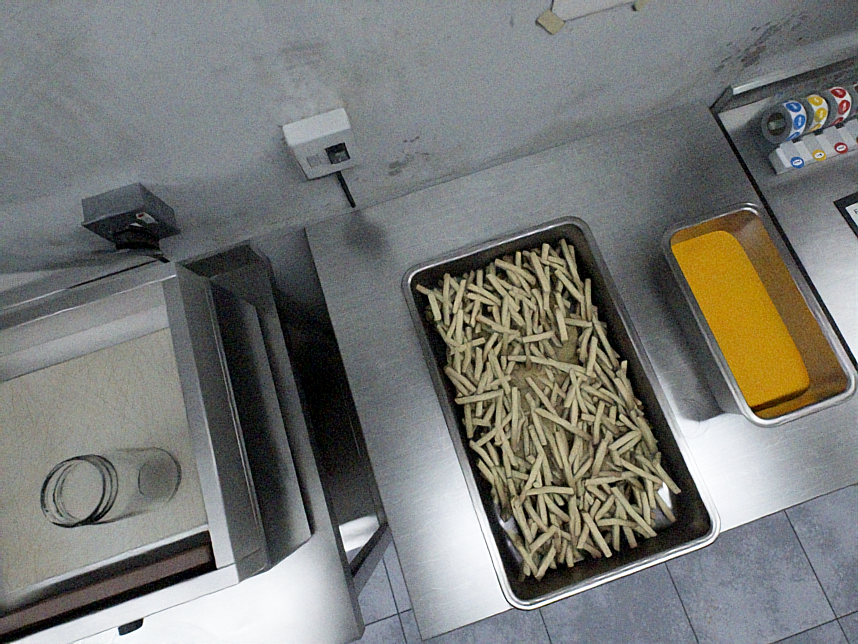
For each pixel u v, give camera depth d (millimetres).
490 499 716
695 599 1513
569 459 693
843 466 712
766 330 724
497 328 737
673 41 701
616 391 724
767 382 705
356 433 1463
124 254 641
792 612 1494
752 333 723
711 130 858
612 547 689
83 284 802
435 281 795
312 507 772
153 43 448
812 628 1483
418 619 682
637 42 677
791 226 860
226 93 529
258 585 747
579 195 836
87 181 585
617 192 835
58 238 669
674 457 685
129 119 520
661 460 718
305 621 732
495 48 598
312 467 787
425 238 827
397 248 824
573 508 674
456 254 749
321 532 762
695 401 743
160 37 445
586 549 667
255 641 728
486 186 847
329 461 1445
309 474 785
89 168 567
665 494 711
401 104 639
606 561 659
